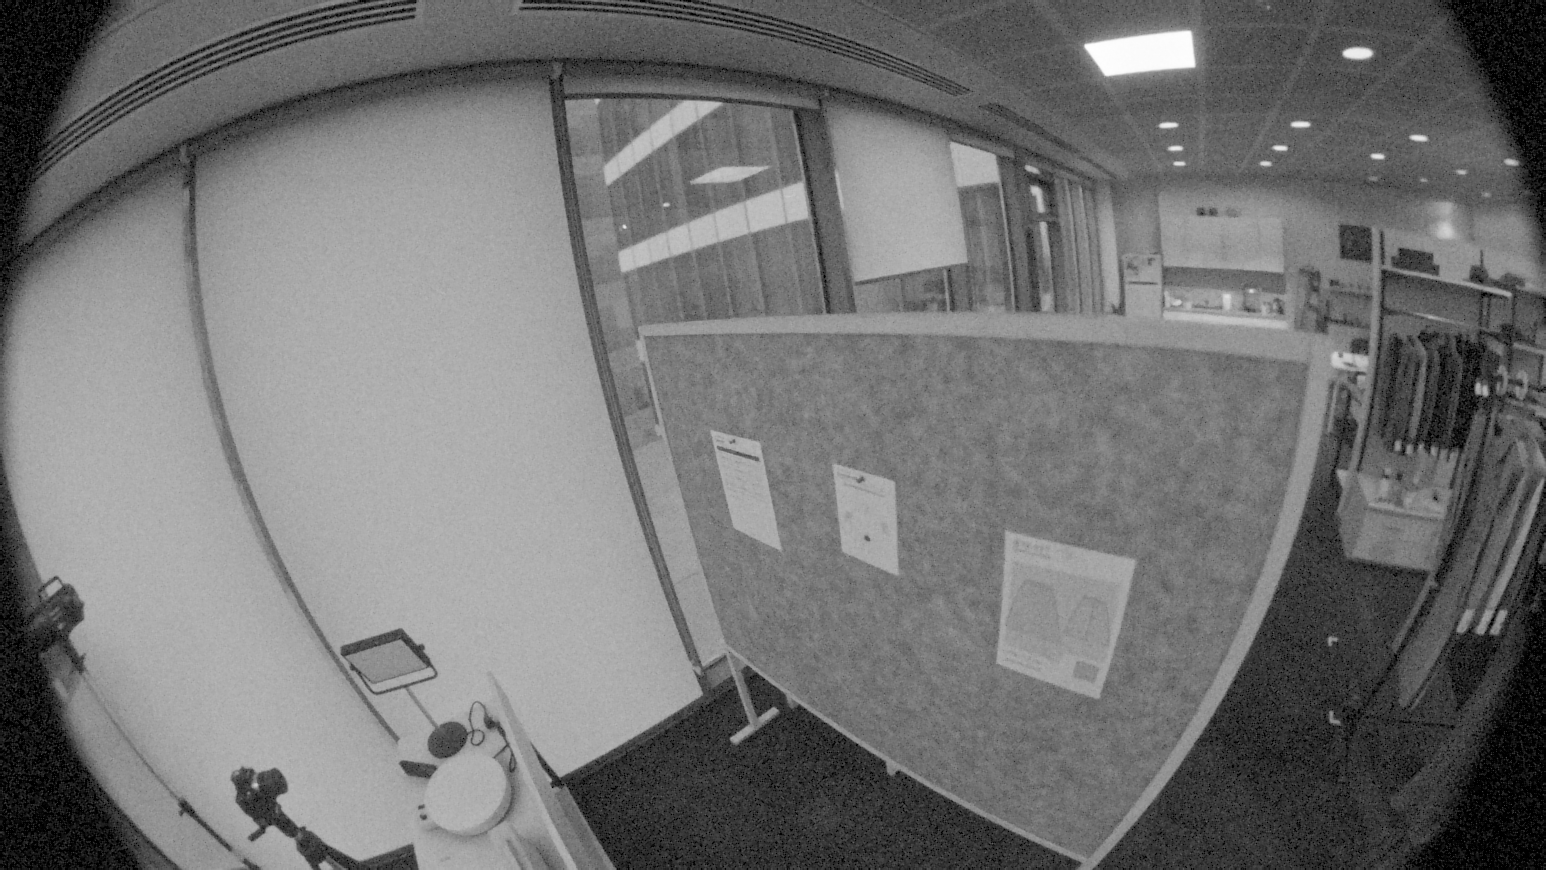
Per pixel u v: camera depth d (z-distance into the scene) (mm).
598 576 1665
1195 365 397
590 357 1568
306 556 944
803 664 1304
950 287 3351
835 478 932
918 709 957
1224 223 4370
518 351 1398
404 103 980
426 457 1225
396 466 1159
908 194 2638
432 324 1198
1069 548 585
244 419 791
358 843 872
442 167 1124
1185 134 2630
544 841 799
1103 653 567
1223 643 407
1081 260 5735
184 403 624
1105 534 537
